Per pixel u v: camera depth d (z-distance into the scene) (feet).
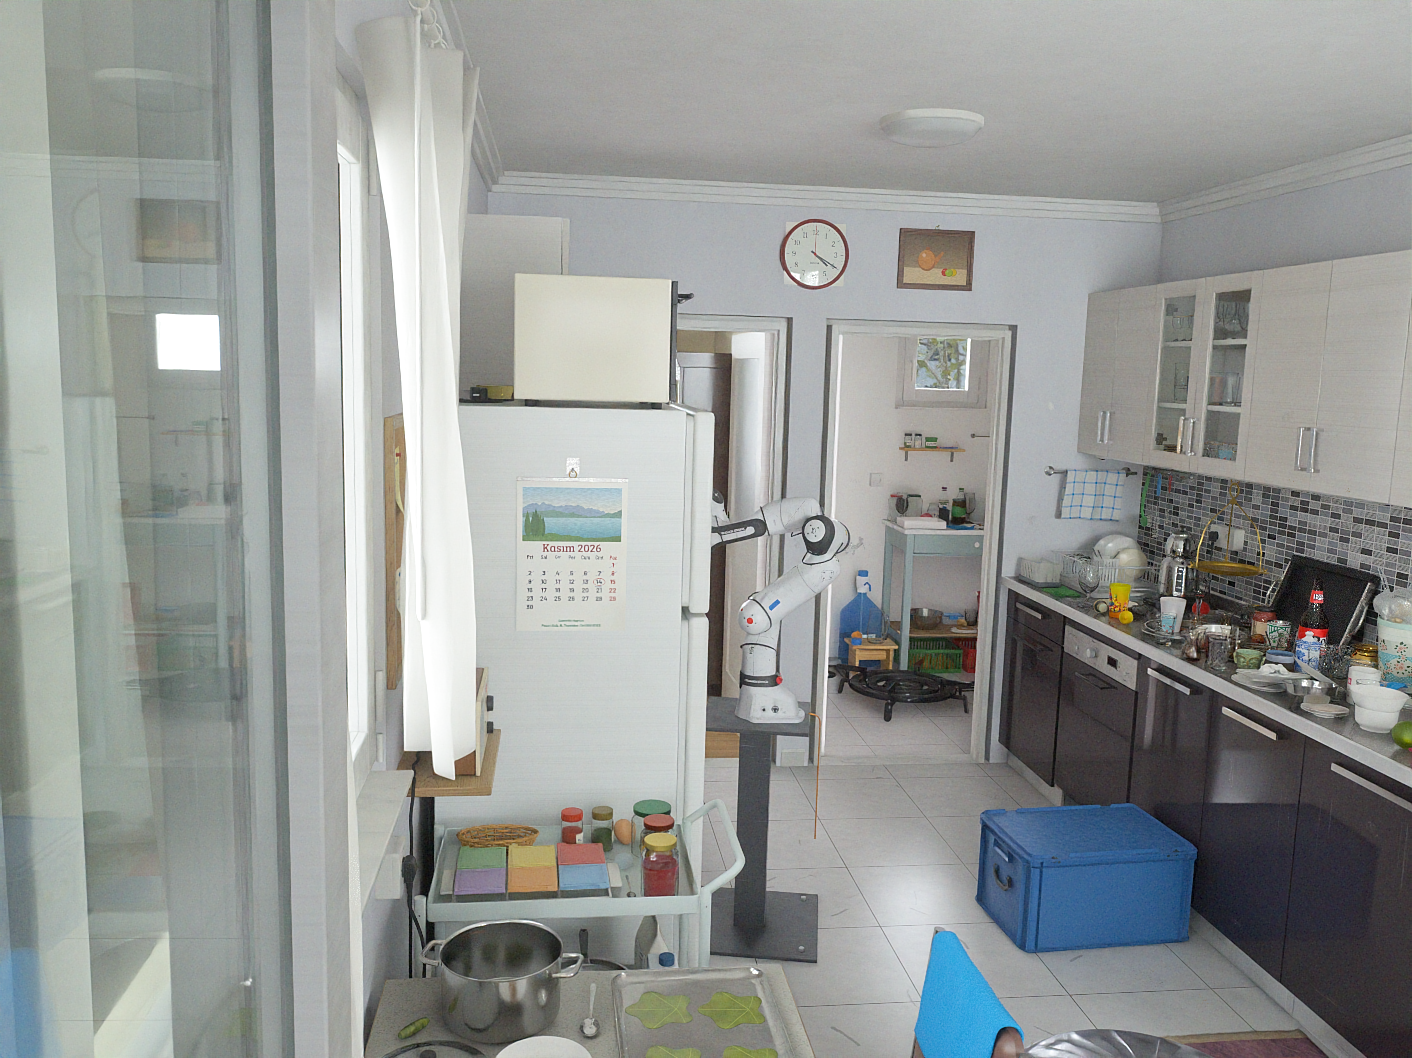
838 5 8.051
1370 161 12.257
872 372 23.214
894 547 23.794
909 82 10.112
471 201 12.802
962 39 8.780
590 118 11.937
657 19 8.489
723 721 11.674
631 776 8.470
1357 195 12.658
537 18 8.546
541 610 8.195
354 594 6.246
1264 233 14.328
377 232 6.402
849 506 23.551
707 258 16.020
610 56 9.535
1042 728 15.991
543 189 15.554
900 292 16.426
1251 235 14.598
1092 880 11.826
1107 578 15.774
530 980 5.846
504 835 8.069
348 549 6.208
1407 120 11.023
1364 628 12.479
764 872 12.017
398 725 7.349
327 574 1.795
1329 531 13.062
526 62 9.797
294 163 1.656
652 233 15.879
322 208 1.728
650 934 7.901
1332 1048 10.207
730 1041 5.901
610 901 7.026
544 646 8.251
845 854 14.118
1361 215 12.592
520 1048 5.664
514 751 8.333
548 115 11.850
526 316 8.004
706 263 16.028
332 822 1.855
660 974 6.480
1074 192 15.793
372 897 6.376
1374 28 8.234
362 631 6.282
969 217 16.396
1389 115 10.841
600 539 8.177
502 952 6.426
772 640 11.821
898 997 10.906
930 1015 6.164
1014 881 12.050
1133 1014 10.725
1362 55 8.910
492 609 8.167
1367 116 10.906
